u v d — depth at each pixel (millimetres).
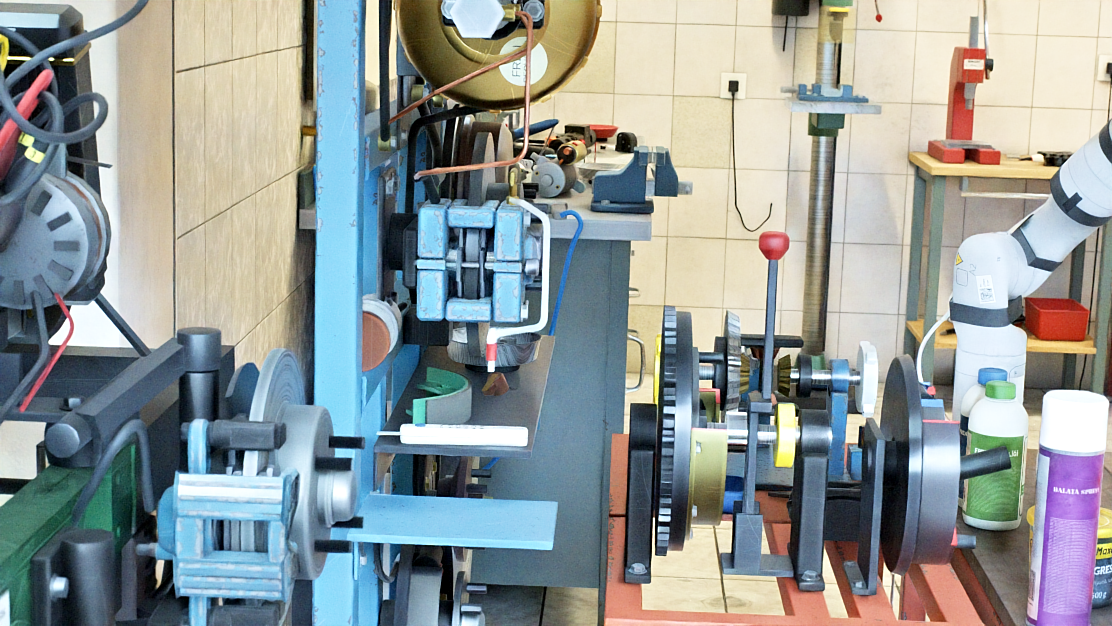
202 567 1451
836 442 2505
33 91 1313
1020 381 2533
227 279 3094
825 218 6280
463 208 1786
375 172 1905
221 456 1571
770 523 2333
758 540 2098
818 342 6353
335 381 1767
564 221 3718
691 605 4132
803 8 6146
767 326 2078
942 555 2018
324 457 1546
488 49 1857
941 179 5878
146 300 2568
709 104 6352
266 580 1454
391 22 4537
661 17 6308
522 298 1825
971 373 2528
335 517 1574
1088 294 6413
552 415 3824
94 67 2377
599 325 3788
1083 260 6282
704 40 6316
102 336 2437
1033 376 6469
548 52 1855
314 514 1548
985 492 2301
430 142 2118
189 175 2796
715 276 6452
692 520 2070
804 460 2066
